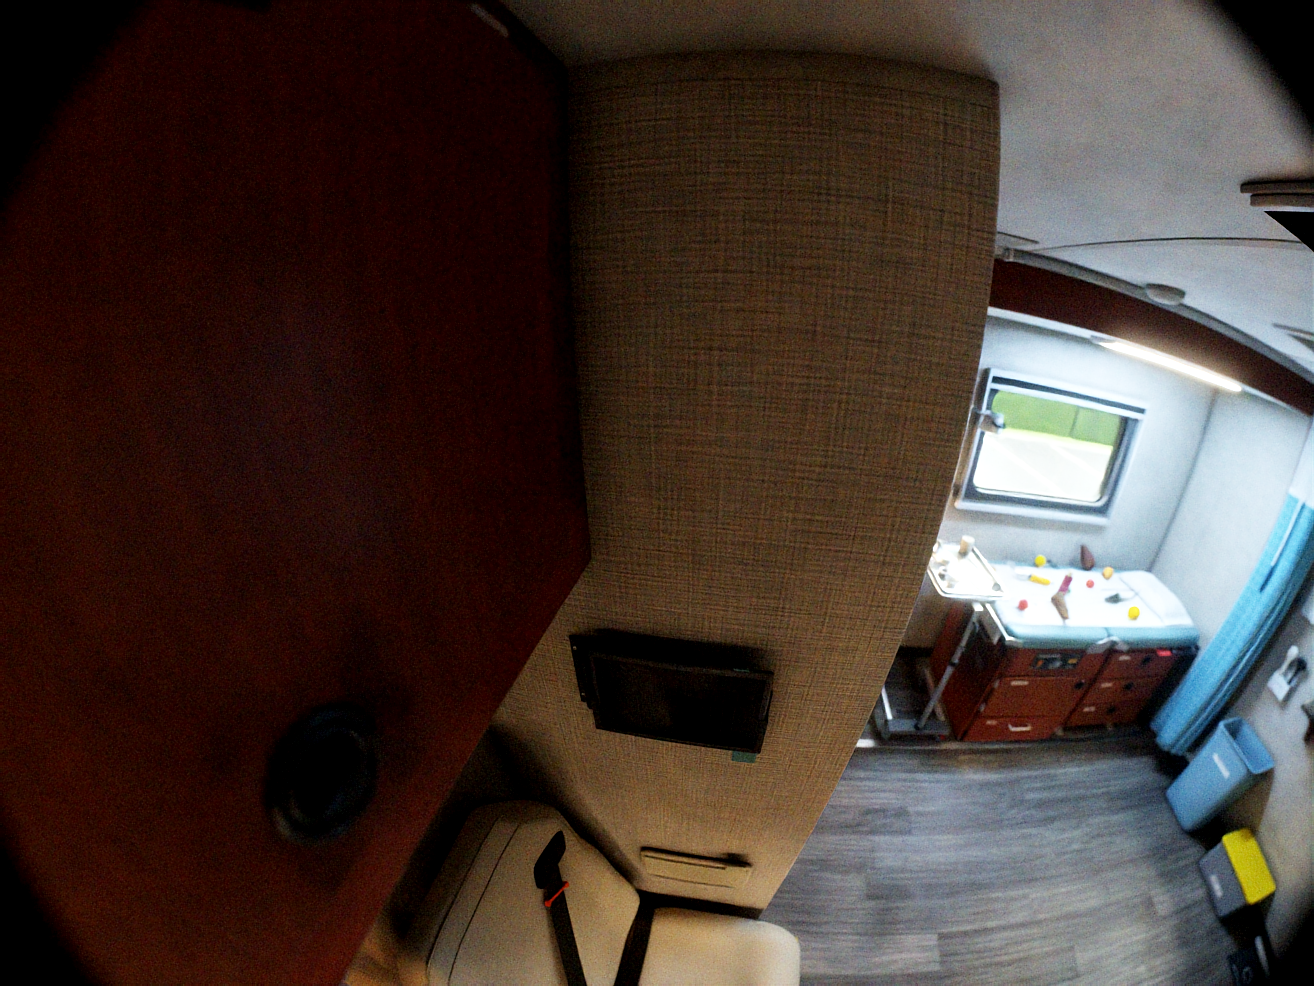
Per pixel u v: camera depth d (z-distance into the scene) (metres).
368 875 0.165
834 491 0.422
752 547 0.469
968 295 0.313
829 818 1.642
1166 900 0.827
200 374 0.084
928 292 0.321
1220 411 1.331
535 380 0.297
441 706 0.216
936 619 2.361
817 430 0.398
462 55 0.145
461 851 0.499
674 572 0.503
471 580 0.244
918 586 0.451
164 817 0.064
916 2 0.152
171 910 0.053
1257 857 0.600
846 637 0.501
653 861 0.873
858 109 0.261
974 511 2.025
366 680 0.162
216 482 0.094
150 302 0.063
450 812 0.617
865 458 0.401
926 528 0.419
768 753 0.631
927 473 0.394
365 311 0.144
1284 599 0.844
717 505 0.454
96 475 0.056
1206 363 0.875
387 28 0.099
